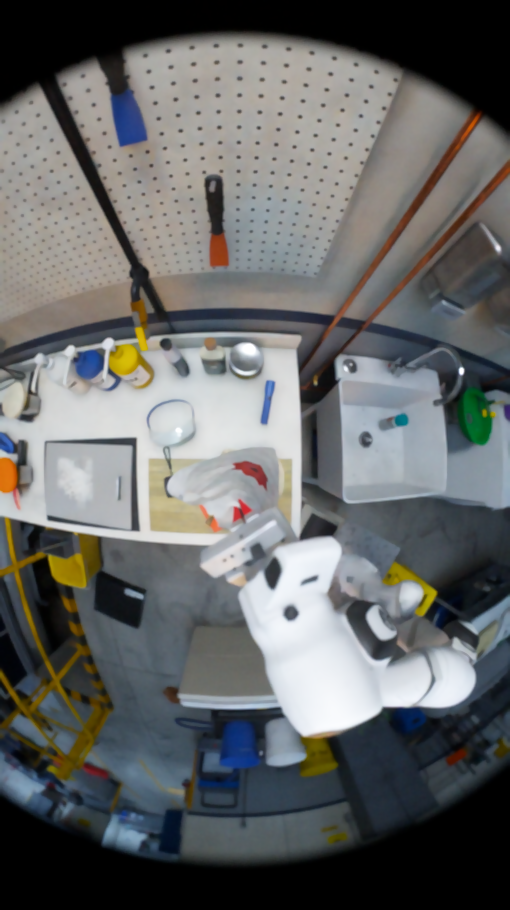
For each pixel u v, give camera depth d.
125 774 1.297
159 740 1.455
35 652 1.764
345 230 0.291
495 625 0.792
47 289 0.370
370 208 0.224
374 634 0.153
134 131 0.089
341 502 1.657
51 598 2.674
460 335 0.523
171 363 0.657
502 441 0.719
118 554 1.625
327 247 0.329
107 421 0.776
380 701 0.096
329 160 0.144
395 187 0.162
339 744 1.193
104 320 0.593
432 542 1.637
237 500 0.347
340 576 0.873
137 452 0.771
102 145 0.099
